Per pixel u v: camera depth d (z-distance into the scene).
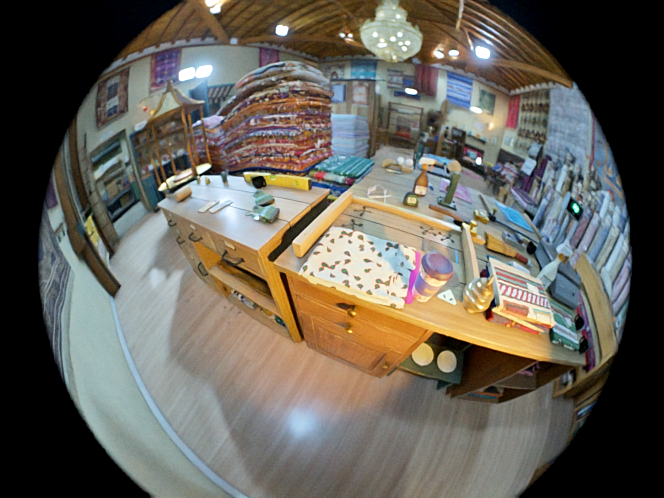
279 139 1.307
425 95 4.841
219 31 1.118
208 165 1.574
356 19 2.194
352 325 0.596
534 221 1.779
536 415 0.411
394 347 0.585
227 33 1.519
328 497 0.398
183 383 0.801
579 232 0.778
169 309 1.209
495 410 0.647
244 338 1.136
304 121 1.228
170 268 1.567
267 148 1.401
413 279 0.489
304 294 0.609
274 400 0.857
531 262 0.554
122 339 0.805
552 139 1.344
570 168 0.908
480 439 0.525
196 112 2.574
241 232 0.570
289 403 0.854
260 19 1.467
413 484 0.415
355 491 0.432
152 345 0.926
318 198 0.744
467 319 0.391
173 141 2.582
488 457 0.378
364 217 0.713
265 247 0.537
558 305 0.337
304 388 0.930
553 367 0.323
